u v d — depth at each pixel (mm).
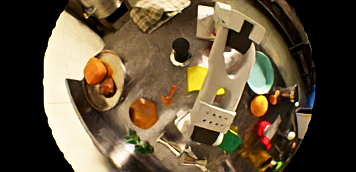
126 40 337
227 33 120
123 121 314
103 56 334
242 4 1260
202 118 119
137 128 312
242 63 128
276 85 312
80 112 227
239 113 309
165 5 301
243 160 291
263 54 297
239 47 122
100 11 756
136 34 337
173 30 335
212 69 124
